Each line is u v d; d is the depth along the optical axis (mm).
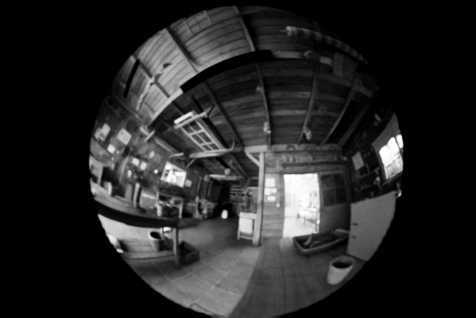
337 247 200
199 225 2404
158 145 2074
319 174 1907
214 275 489
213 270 588
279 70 808
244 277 531
